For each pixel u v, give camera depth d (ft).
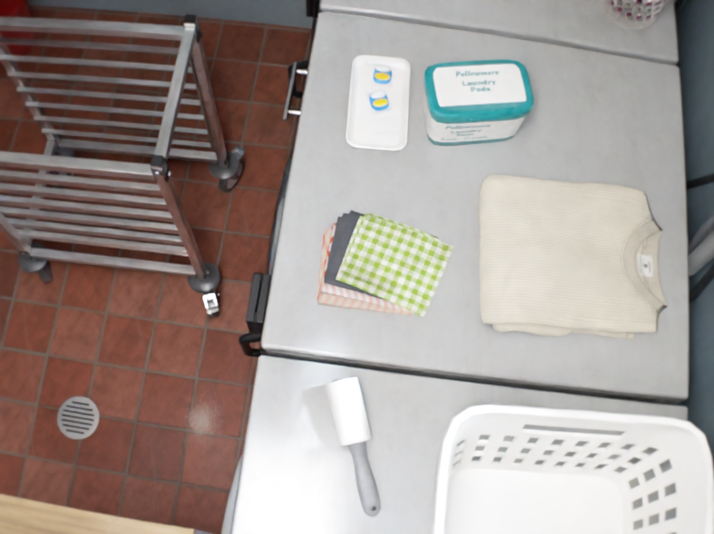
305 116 4.969
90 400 7.846
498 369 4.481
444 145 4.916
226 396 7.916
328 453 4.306
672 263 4.720
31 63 9.125
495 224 4.599
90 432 7.741
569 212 4.657
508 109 4.568
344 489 4.245
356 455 4.199
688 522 3.542
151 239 7.033
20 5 8.404
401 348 4.507
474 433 3.742
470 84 4.614
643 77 5.152
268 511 4.195
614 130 5.007
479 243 4.725
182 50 5.823
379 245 4.642
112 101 8.975
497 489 4.247
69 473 7.609
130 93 9.008
